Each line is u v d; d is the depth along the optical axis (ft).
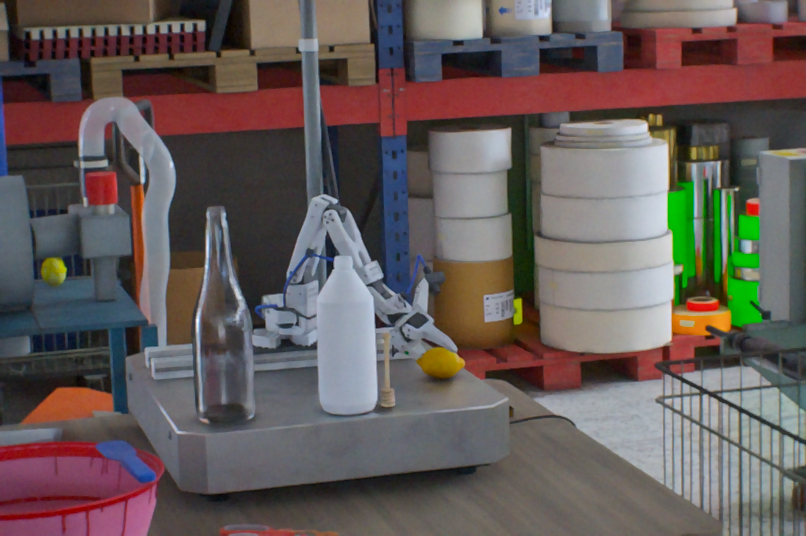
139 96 22.302
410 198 25.443
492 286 23.794
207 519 9.063
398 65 23.069
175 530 8.911
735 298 24.722
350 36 22.755
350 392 9.308
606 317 23.336
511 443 10.219
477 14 23.243
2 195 11.932
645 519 8.844
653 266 23.395
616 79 23.846
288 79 26.248
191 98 22.459
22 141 22.012
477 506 9.127
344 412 9.338
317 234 10.198
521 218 27.886
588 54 23.849
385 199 23.281
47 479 8.932
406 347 10.140
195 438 9.115
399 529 8.816
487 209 23.667
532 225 27.948
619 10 25.706
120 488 8.820
